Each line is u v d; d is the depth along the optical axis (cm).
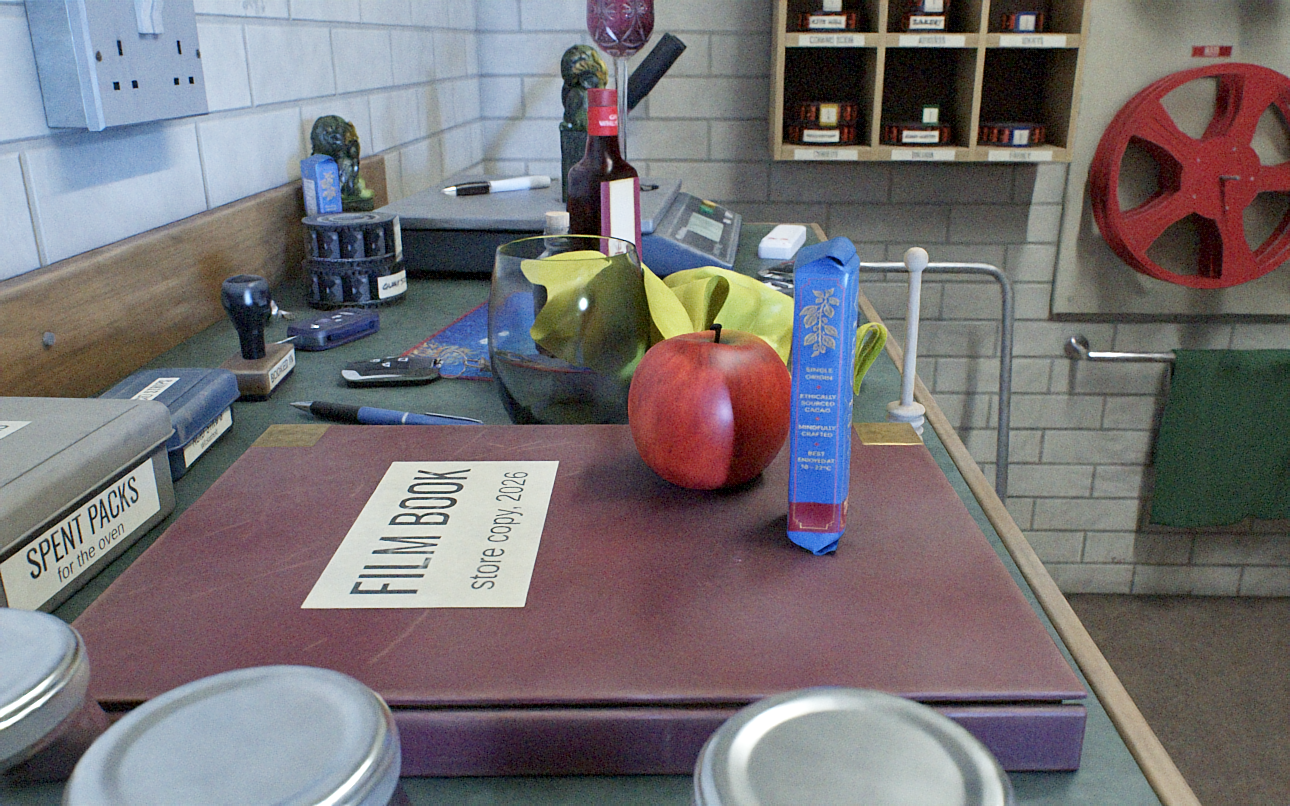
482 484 45.1
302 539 40.1
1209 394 195.8
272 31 96.3
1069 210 192.2
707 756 20.4
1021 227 195.4
